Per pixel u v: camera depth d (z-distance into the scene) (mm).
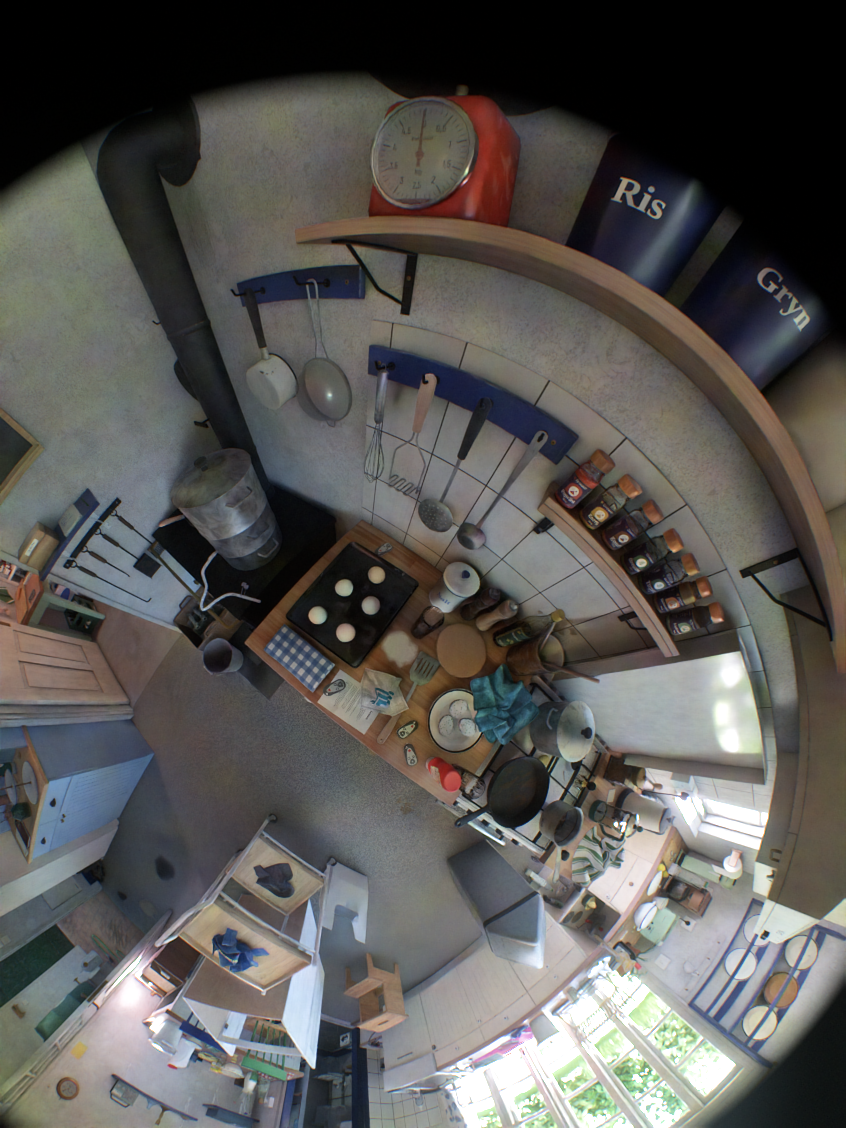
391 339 199
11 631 657
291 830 1311
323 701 654
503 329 116
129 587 905
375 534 755
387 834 1317
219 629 1360
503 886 841
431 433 344
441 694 643
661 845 538
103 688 1242
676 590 182
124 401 343
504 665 677
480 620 675
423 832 1318
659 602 217
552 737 522
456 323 138
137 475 596
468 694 646
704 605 164
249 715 1446
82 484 426
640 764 454
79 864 792
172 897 1128
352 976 1024
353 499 703
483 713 622
